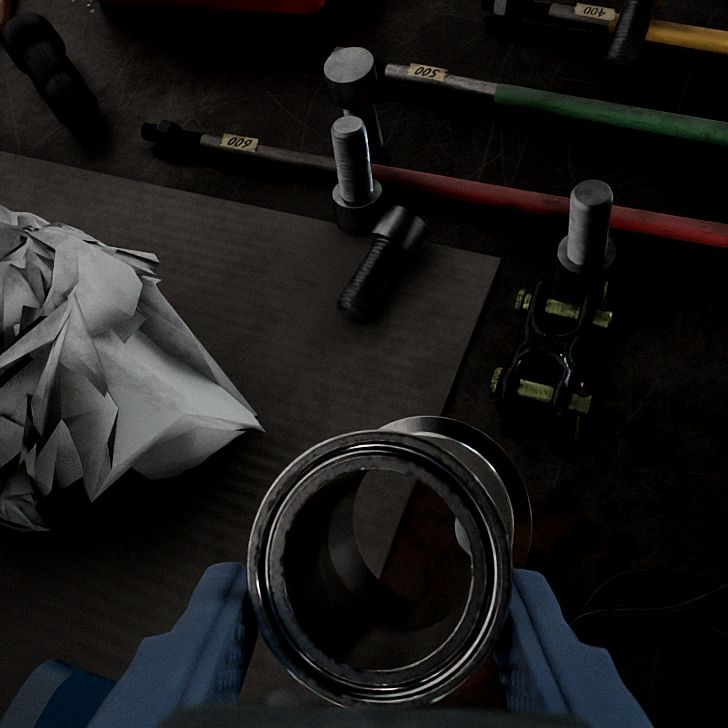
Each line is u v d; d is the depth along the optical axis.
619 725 0.108
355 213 0.454
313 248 0.469
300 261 0.466
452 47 0.545
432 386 0.406
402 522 0.376
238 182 0.515
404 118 0.518
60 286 0.333
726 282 0.411
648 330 0.405
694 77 0.489
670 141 0.467
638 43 0.486
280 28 0.590
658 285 0.418
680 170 0.454
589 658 0.127
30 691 0.220
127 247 0.497
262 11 0.597
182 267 0.480
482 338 0.420
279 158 0.501
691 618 0.329
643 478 0.366
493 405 0.399
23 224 0.363
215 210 0.500
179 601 0.372
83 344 0.327
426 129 0.509
